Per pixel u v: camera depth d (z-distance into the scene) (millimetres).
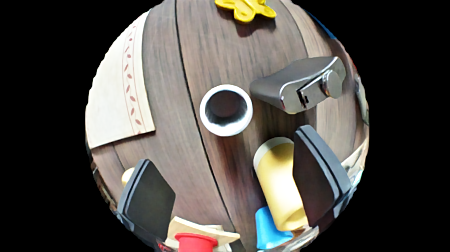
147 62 149
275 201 112
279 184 120
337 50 146
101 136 171
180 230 250
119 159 196
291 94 83
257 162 184
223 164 204
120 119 166
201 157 199
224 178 213
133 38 123
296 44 151
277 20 137
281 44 152
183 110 175
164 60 151
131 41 125
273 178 134
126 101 158
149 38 135
